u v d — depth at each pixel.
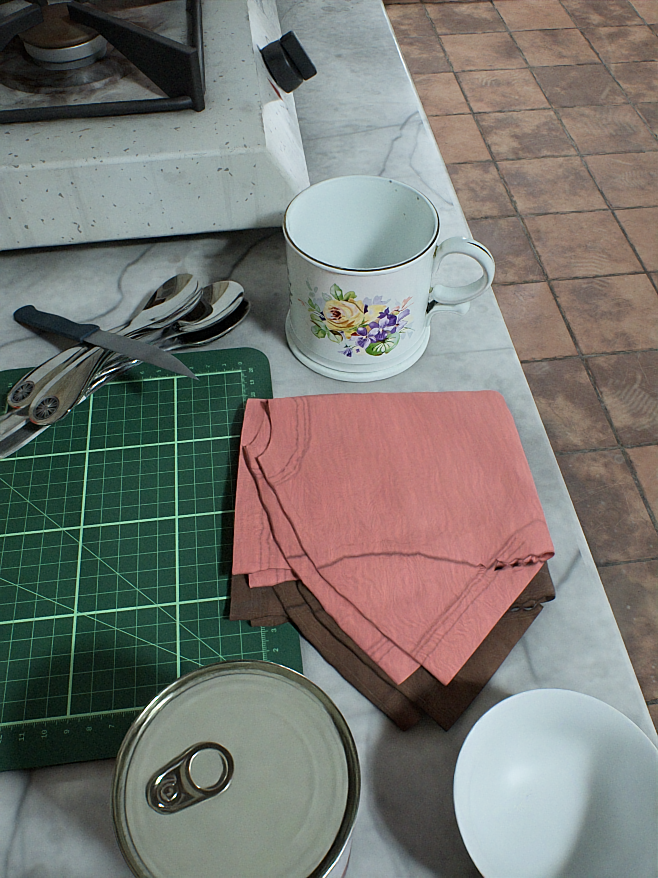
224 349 0.482
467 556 0.377
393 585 0.372
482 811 0.313
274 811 0.226
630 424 1.568
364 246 0.493
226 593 0.381
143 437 0.440
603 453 1.525
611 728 0.305
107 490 0.418
